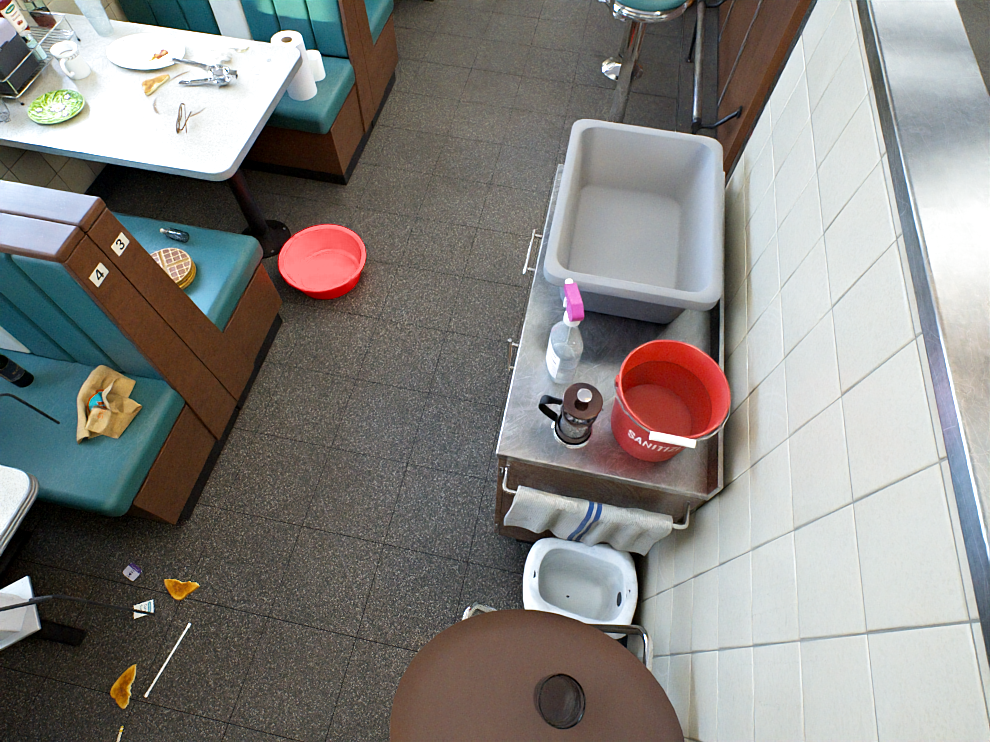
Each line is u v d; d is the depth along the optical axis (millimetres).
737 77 2706
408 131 3032
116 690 1736
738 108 2531
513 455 1198
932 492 577
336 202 2768
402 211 2747
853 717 633
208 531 1986
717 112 3126
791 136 1162
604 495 1325
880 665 605
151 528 1987
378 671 1784
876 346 723
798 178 1084
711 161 1414
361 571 1930
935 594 547
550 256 1242
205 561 1937
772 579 884
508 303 2491
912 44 844
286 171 2823
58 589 1884
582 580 1908
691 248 1389
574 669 1111
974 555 496
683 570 1332
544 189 2839
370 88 2819
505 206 2777
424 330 2413
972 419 541
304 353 2347
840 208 891
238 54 2106
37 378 1754
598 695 1090
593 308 1360
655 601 1521
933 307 611
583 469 1186
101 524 1991
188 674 1771
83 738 1685
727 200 1556
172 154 1839
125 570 1904
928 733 524
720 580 1094
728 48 3015
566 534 1405
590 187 1587
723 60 3082
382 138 3001
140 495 1693
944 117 762
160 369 1658
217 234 2054
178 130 1888
